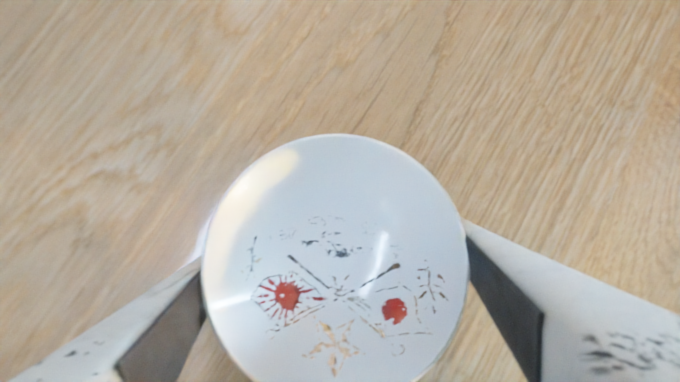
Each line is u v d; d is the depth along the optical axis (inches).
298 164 4.43
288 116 5.59
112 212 5.22
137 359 2.79
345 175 4.59
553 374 2.53
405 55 5.86
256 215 4.41
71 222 5.18
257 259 4.43
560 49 5.98
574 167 5.60
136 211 5.24
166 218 5.24
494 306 3.42
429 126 5.64
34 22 5.74
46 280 5.02
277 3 5.95
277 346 4.12
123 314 3.25
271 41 5.82
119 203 5.25
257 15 5.90
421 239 4.47
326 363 4.12
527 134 5.67
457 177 5.50
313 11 5.95
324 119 5.60
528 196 5.49
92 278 5.05
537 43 5.98
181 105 5.56
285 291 4.49
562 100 5.80
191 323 3.71
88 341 2.87
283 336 4.22
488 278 3.48
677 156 5.69
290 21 5.90
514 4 6.10
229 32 5.82
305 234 4.70
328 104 5.65
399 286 4.50
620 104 5.83
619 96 5.85
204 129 5.50
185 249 5.16
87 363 2.58
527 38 5.99
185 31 5.80
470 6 6.07
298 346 4.20
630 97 5.86
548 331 2.53
